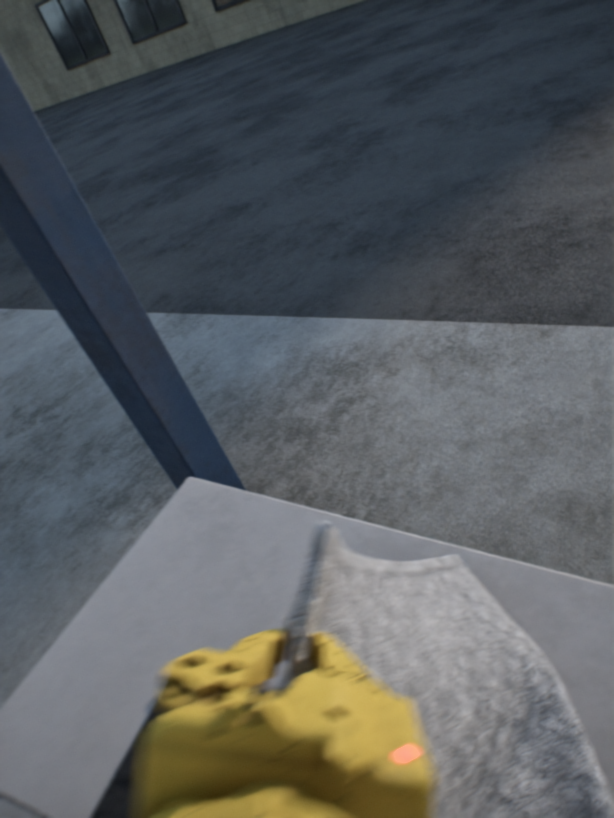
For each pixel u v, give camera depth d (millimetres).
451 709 292
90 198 5785
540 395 1670
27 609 1665
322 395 2005
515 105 3780
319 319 2419
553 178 2749
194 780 121
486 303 2118
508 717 347
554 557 1273
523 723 359
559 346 1807
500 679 347
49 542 1865
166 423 1329
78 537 1839
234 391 2203
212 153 5568
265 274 2950
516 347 1870
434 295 2275
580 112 3312
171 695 134
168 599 557
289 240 3202
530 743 356
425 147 3693
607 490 1359
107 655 528
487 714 325
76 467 2149
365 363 2070
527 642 387
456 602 382
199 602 542
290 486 1711
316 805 121
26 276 4350
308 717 125
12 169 973
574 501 1365
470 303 2151
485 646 355
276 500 613
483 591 422
